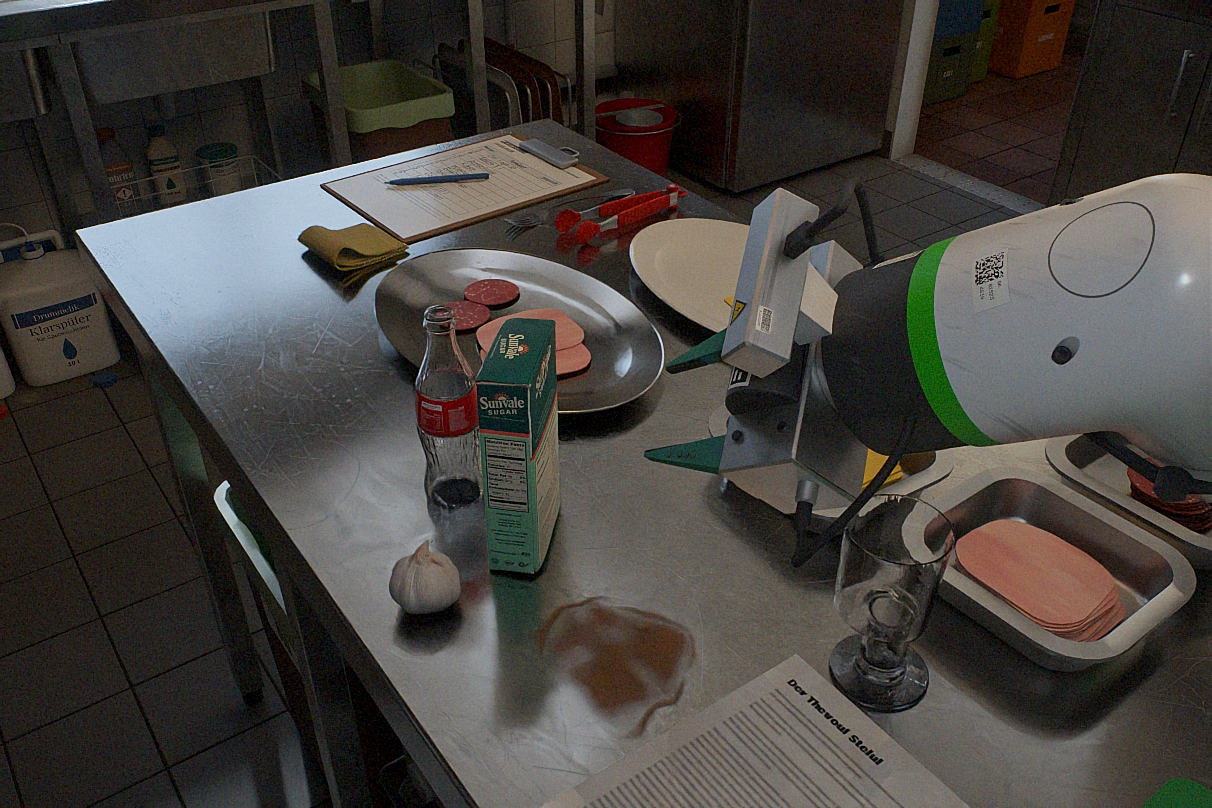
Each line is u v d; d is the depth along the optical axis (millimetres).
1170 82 2363
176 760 1724
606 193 1391
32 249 2534
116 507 2245
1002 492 852
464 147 1533
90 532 2180
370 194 1396
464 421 828
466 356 1071
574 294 1166
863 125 3696
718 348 659
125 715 1798
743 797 653
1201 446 462
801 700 715
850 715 704
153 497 2272
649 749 682
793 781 663
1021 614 725
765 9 3188
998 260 463
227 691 1840
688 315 1103
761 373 507
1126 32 2406
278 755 1732
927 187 3630
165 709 1809
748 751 681
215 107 3078
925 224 3388
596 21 3695
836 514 811
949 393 483
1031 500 849
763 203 530
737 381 560
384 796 1497
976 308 464
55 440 2441
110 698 1828
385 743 1438
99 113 2905
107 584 2056
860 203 540
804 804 649
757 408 568
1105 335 425
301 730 1710
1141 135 2457
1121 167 2523
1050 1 4445
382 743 1434
